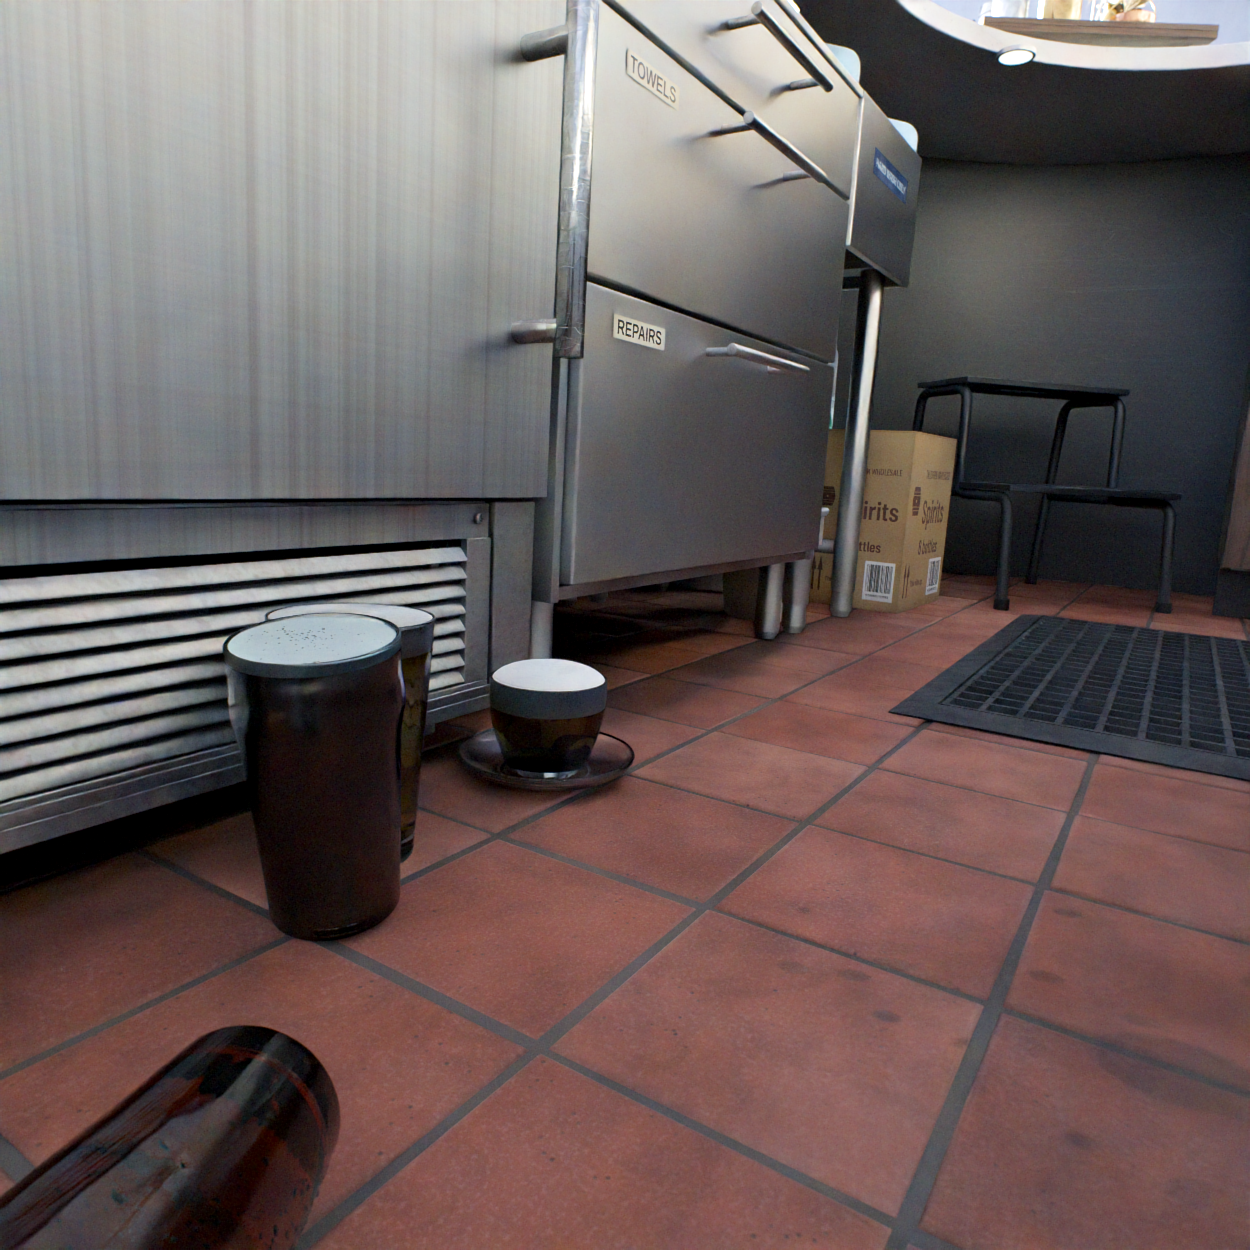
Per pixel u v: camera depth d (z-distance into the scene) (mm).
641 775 720
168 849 545
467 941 462
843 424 2265
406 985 422
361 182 550
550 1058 377
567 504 783
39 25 395
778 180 1027
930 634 1443
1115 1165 332
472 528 705
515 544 744
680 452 922
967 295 2275
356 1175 308
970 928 501
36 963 421
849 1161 328
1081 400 2079
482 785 678
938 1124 351
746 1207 304
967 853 605
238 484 507
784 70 1002
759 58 949
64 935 445
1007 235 2249
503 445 694
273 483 526
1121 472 2263
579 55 622
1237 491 1757
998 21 1739
